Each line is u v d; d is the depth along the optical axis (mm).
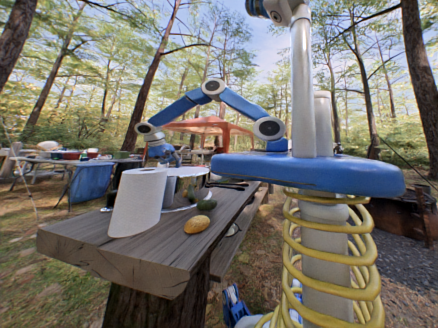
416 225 1256
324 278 285
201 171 656
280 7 368
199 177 601
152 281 284
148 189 413
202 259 312
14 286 758
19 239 1118
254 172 269
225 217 482
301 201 348
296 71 305
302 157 261
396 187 192
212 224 437
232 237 856
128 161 2234
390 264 961
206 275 517
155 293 278
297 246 281
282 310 297
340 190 206
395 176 196
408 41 4384
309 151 262
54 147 2597
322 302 278
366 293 232
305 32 320
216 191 752
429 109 3818
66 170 2945
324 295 279
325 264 289
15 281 785
